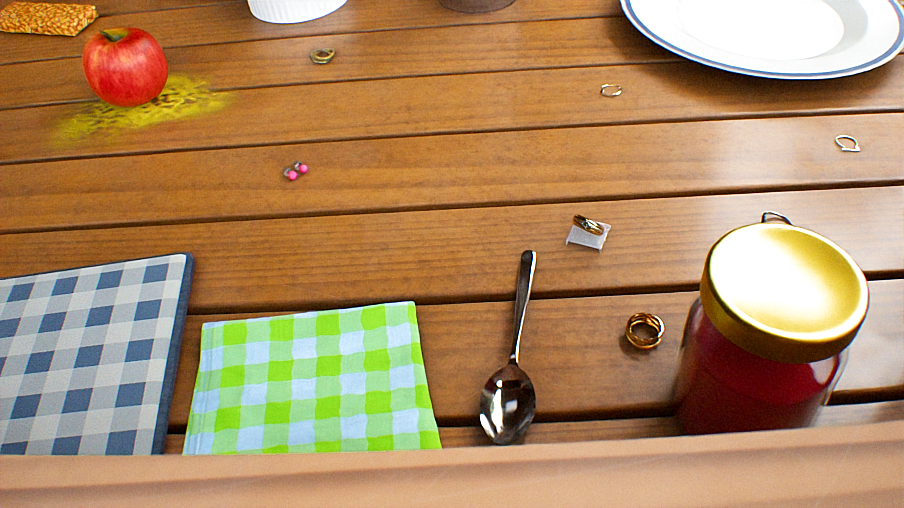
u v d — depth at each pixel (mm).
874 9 613
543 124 553
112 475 177
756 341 283
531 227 473
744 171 497
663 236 459
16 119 615
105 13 751
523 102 573
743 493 163
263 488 172
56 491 174
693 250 448
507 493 167
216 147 565
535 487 168
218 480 174
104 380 392
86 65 576
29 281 452
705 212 471
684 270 437
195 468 177
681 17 644
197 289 454
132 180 539
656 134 533
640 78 587
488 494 168
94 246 489
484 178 511
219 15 722
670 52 612
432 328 419
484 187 504
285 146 554
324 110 585
